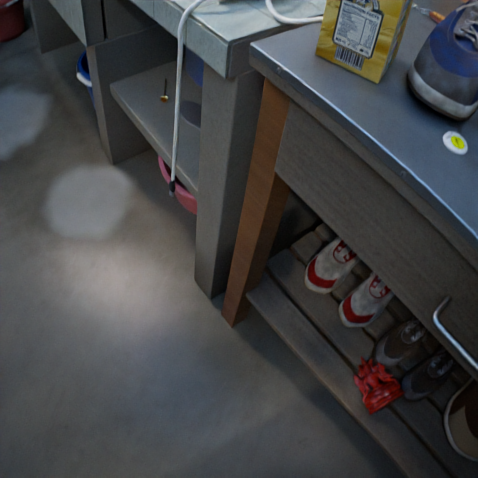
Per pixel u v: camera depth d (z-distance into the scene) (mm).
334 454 751
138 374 918
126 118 1305
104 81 1160
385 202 393
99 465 721
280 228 1025
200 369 938
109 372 914
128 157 1426
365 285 820
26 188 1315
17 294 1043
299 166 500
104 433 786
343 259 876
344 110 388
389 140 362
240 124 629
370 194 409
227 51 513
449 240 316
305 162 486
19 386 844
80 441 760
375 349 747
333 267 861
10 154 1418
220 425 825
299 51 457
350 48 419
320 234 994
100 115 1279
